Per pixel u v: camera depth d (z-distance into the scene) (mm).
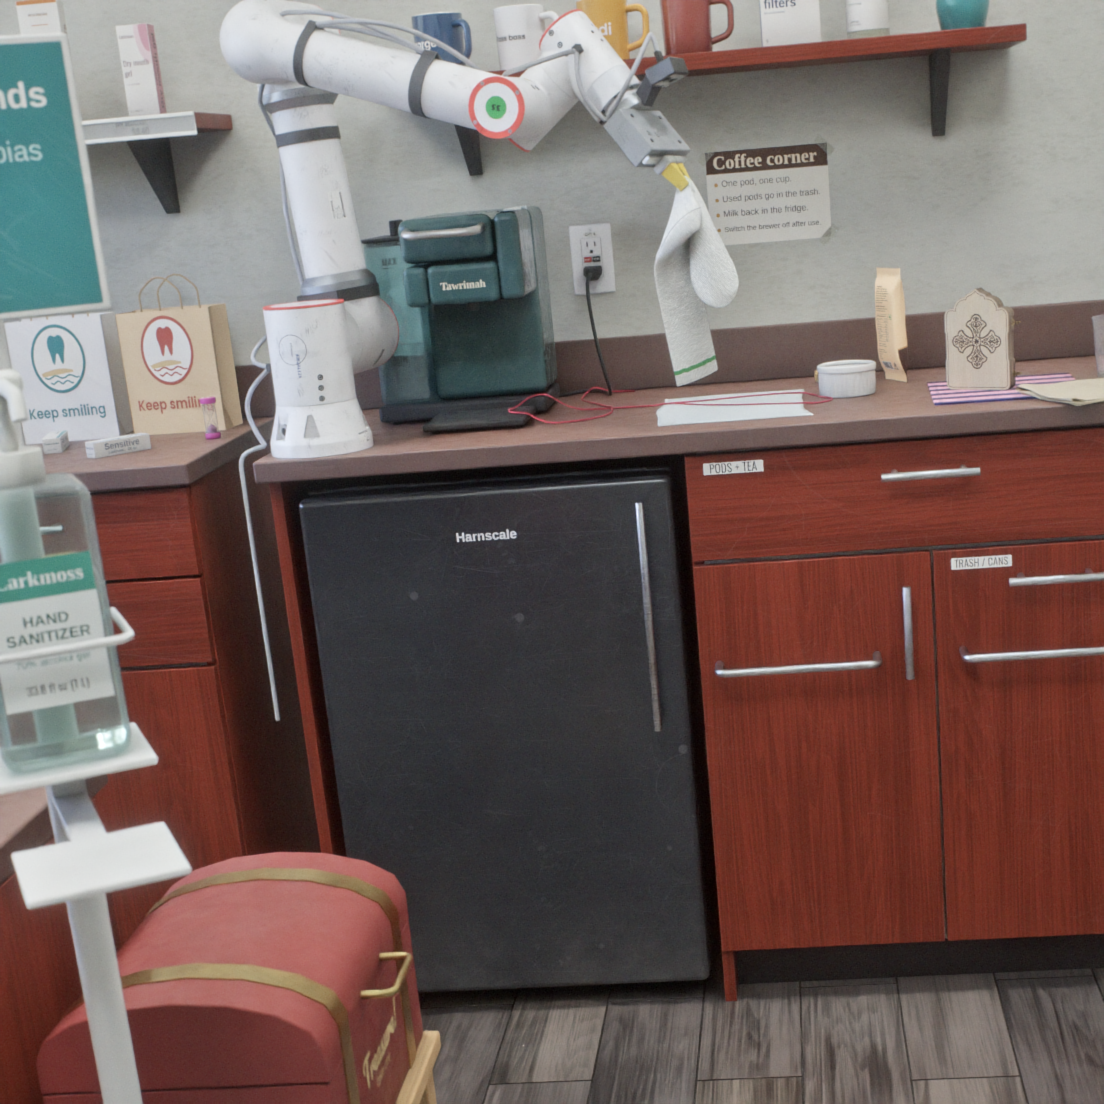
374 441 2715
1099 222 2963
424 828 2776
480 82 2410
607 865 2773
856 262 3007
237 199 3045
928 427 2525
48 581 1193
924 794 2697
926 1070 2574
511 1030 2801
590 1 2778
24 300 1222
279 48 2473
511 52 2809
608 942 2810
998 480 2556
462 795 2756
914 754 2680
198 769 2806
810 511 2586
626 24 2809
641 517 2570
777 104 2944
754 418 2609
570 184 3002
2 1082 1531
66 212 1220
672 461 2691
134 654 2759
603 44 2479
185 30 2973
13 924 1570
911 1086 2538
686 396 2929
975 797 2693
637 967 2818
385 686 2714
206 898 1732
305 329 2568
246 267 3076
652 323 3058
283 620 3135
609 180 2996
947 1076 2553
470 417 2768
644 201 3002
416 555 2653
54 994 1645
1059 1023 2677
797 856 2738
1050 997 2760
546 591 2655
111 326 3038
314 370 2585
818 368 2771
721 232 3007
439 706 2717
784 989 2861
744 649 2651
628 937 2805
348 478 2782
